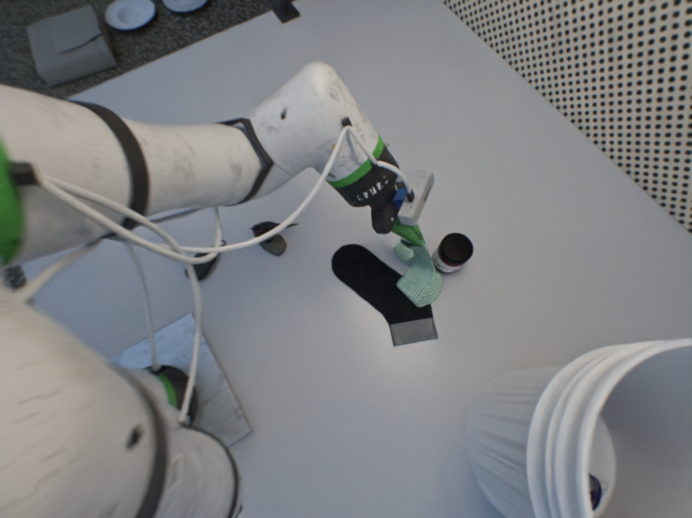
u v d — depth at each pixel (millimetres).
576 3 733
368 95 907
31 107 220
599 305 719
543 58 855
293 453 626
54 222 228
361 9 1016
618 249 762
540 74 883
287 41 971
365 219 785
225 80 923
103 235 290
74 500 92
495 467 498
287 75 929
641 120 743
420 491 607
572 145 855
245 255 755
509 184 817
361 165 467
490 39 954
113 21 2105
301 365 678
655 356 420
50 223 225
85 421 98
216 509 307
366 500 602
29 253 230
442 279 738
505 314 713
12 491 75
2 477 74
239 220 784
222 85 917
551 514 358
